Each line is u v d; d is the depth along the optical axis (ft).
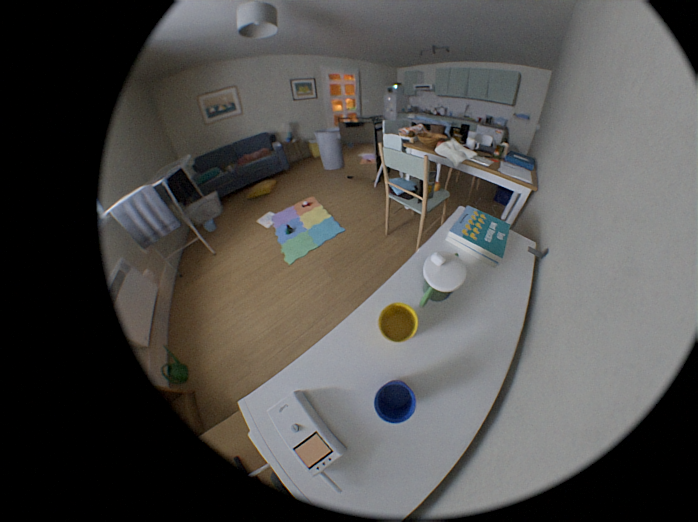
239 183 5.521
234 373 1.013
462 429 0.301
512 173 2.803
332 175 7.625
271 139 7.354
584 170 0.901
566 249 0.810
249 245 3.494
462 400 0.420
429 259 0.817
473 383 0.484
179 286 1.607
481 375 0.512
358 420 0.328
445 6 2.982
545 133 3.654
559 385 0.247
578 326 0.373
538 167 3.201
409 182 3.694
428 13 3.524
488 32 4.167
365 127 5.487
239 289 2.382
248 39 2.692
